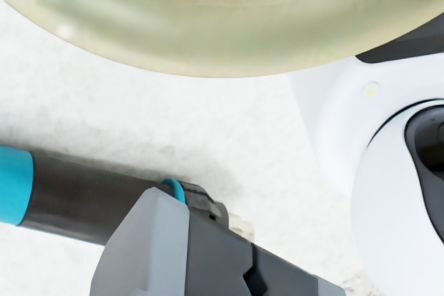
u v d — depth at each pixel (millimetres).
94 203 524
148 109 540
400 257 413
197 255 136
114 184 533
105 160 552
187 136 555
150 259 131
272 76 546
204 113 549
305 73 464
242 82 544
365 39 368
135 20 346
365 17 365
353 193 439
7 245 571
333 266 639
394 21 367
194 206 547
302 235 618
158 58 353
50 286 595
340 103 443
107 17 342
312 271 637
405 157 418
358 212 431
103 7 340
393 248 415
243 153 571
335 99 442
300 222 611
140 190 539
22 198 508
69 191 518
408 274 414
